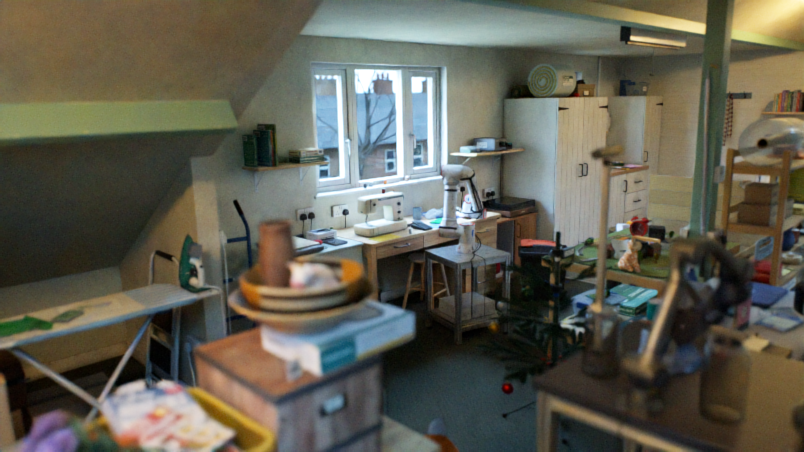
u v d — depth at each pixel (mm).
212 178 3180
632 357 1657
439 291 5284
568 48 5988
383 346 1595
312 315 1401
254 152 4017
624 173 6786
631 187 6978
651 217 4882
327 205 4678
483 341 4345
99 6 1878
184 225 3266
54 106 2223
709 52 3107
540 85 5796
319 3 2317
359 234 4469
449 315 4435
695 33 4344
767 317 2553
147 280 3799
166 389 1542
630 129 7315
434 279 5306
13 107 2133
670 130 7443
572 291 5426
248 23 2255
